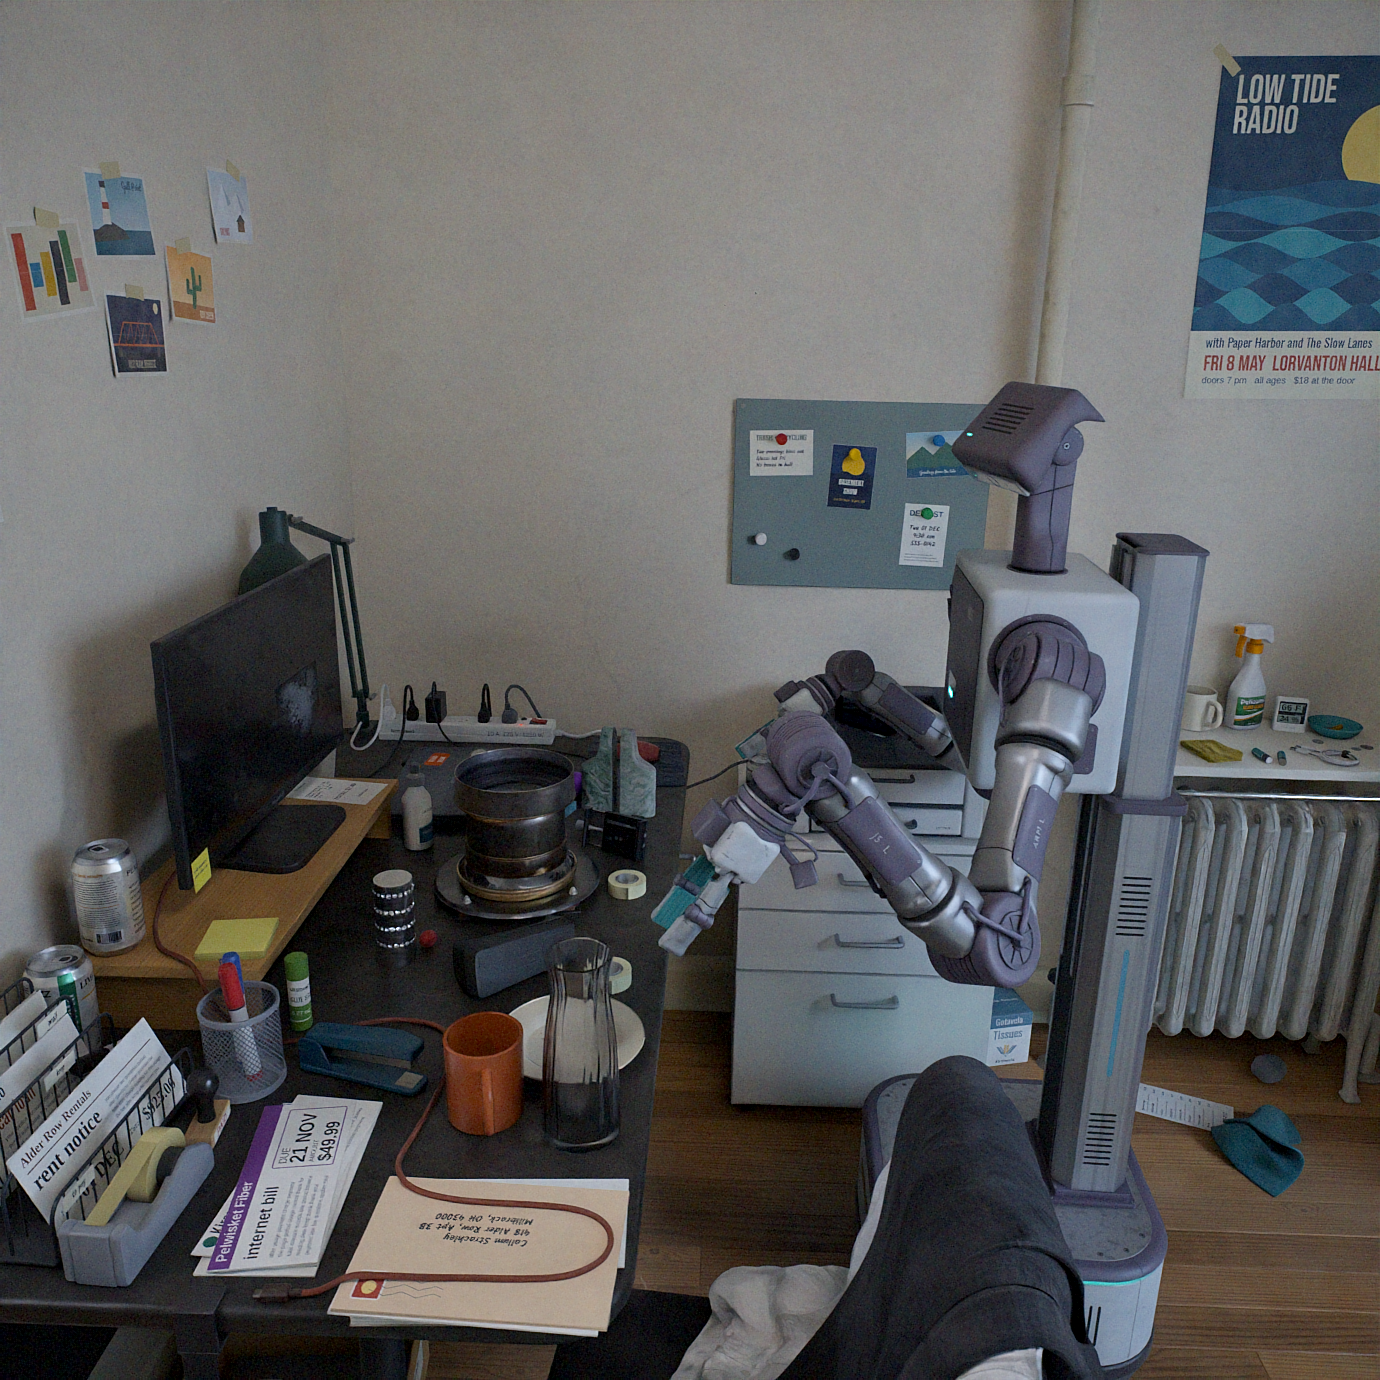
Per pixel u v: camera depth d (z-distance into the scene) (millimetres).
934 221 2183
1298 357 2235
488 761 1683
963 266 2205
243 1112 1192
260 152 1865
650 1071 1273
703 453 2322
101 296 1410
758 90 2126
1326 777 2174
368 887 1661
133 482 1498
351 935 1533
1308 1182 2166
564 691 2478
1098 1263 1633
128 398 1480
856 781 1089
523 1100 1192
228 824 1431
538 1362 1758
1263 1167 2178
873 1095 1977
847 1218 2054
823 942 2168
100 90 1395
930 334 2243
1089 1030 1668
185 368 1631
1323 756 2216
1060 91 2113
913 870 1135
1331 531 2333
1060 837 2545
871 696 1900
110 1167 1085
